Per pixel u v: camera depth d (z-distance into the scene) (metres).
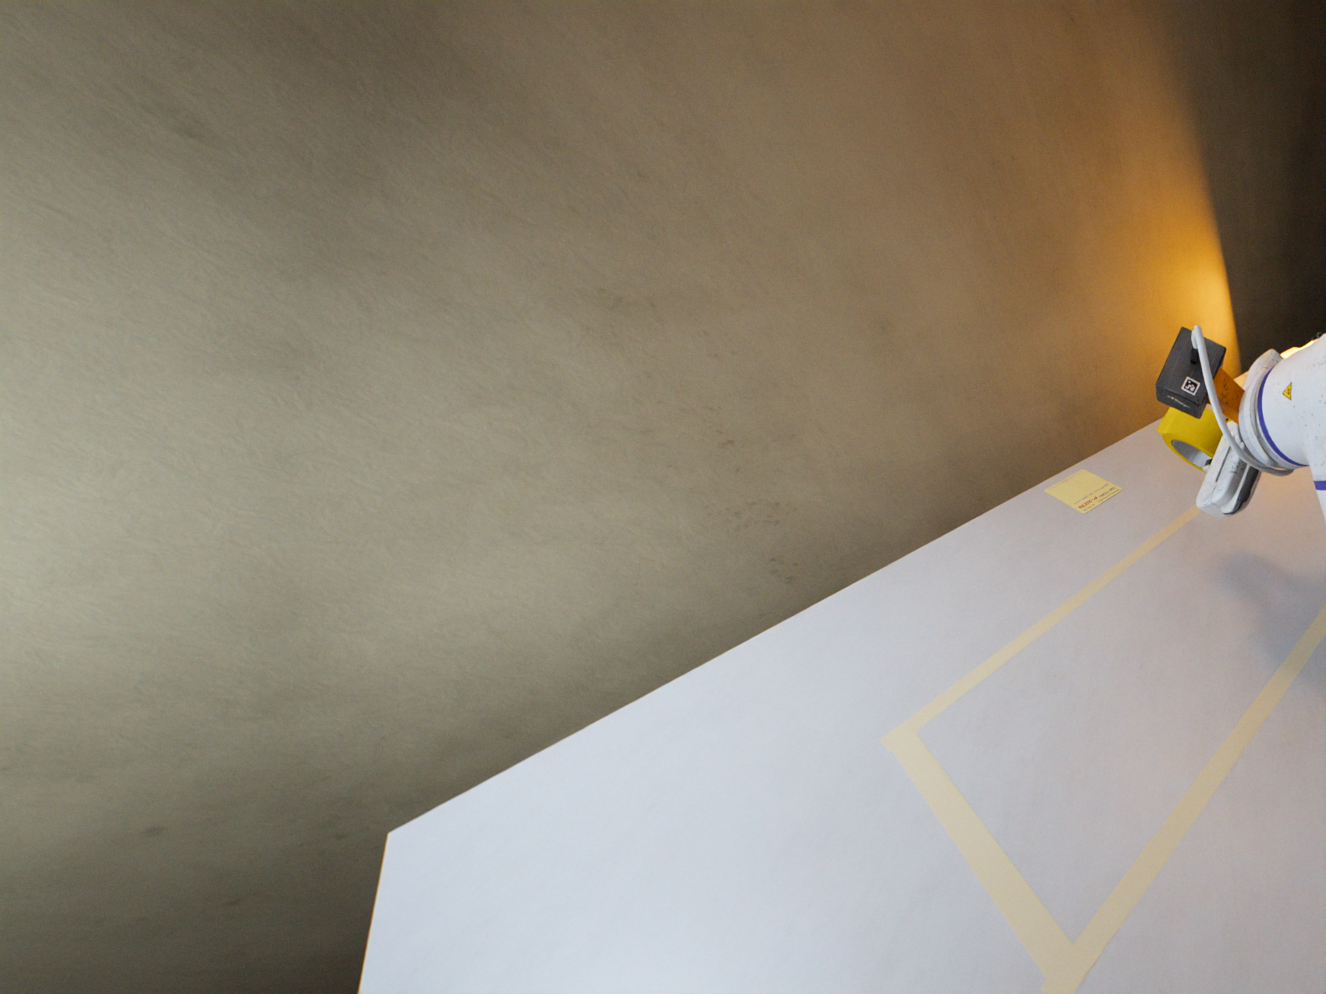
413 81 0.417
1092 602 0.669
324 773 0.505
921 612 0.664
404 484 0.482
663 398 0.602
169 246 0.368
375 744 0.524
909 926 0.388
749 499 0.707
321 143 0.397
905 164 0.712
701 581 0.696
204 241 0.377
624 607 0.642
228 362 0.399
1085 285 1.036
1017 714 0.535
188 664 0.429
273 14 0.368
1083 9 0.832
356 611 0.486
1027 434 1.055
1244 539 0.770
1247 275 1.494
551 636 0.598
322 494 0.450
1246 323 1.585
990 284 0.874
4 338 0.339
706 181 0.567
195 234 0.373
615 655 0.652
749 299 0.631
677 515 0.651
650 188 0.537
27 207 0.332
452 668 0.547
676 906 0.403
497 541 0.540
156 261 0.367
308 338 0.420
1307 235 1.693
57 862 0.415
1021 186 0.856
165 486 0.397
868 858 0.427
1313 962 0.363
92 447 0.372
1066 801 0.460
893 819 0.452
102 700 0.407
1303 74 1.363
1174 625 0.631
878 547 0.883
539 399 0.528
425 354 0.466
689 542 0.671
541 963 0.376
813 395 0.723
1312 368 0.300
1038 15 0.781
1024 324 0.956
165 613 0.414
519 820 0.462
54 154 0.332
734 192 0.588
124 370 0.371
